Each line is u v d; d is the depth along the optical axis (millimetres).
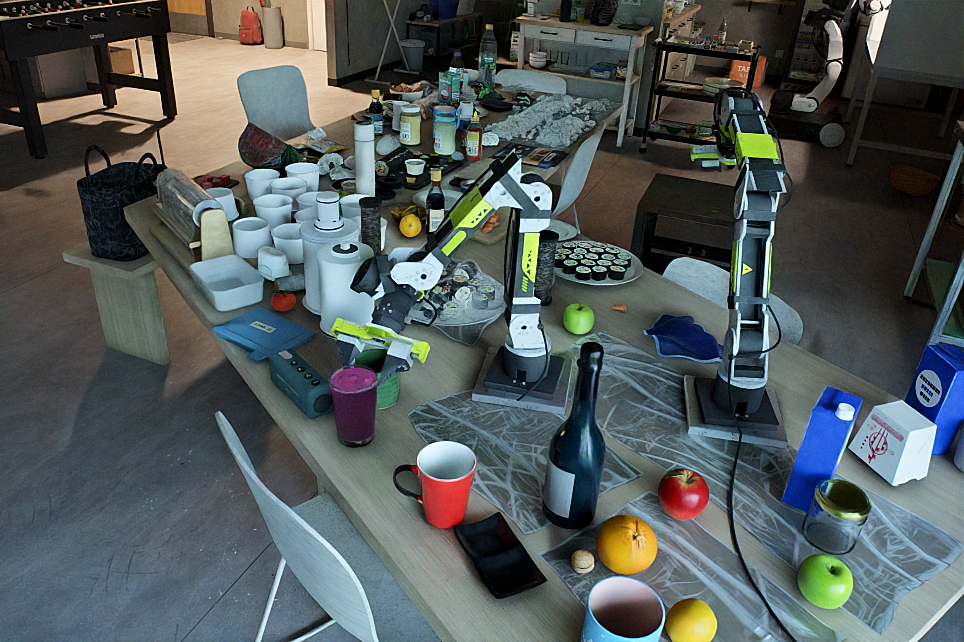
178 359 2897
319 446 1324
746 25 8574
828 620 1045
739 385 1391
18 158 4903
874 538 1192
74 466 2330
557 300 1866
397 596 1430
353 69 7375
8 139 5259
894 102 7785
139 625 1838
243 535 2123
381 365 1474
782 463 1349
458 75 3479
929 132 6957
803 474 1213
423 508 1168
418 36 8460
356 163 2225
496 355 1558
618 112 3740
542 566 1110
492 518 1169
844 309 3585
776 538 1183
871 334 3378
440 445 1175
